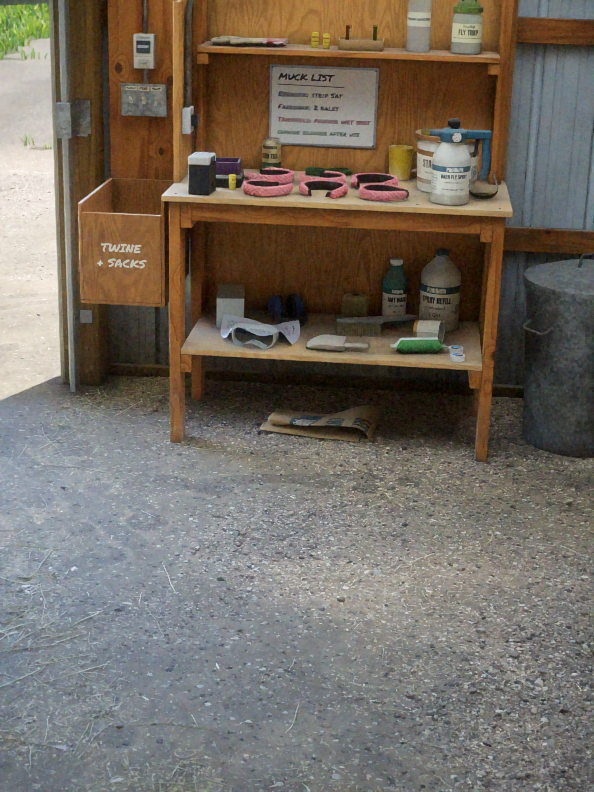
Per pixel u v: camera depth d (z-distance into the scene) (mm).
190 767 2882
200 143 4707
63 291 5048
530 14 4721
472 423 4893
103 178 5009
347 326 4723
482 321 4819
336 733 3019
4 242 7323
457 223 4279
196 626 3455
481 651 3375
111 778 2837
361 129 4718
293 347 4560
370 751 2957
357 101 4687
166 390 5141
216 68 4704
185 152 4603
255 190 4333
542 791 2834
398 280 4779
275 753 2939
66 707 3085
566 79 4783
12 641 3357
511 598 3639
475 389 4907
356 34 4618
